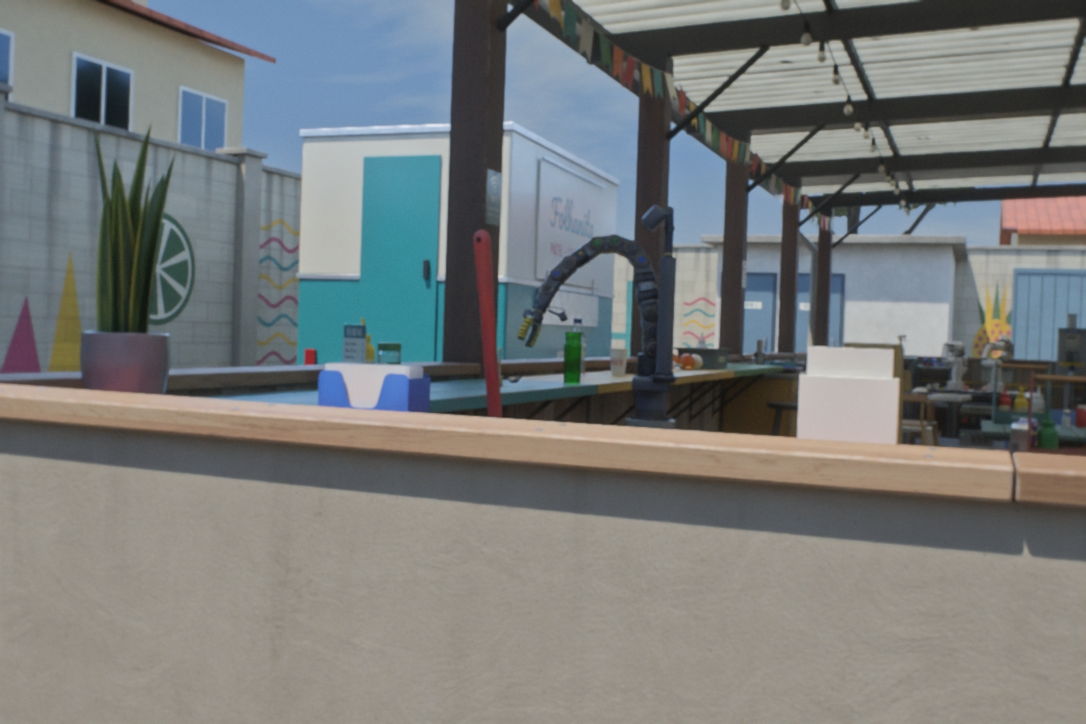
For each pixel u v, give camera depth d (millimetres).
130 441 1436
